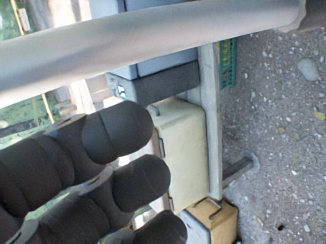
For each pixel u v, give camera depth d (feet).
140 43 0.243
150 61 3.753
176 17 0.259
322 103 3.868
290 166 4.962
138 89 3.807
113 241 0.252
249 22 0.318
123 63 0.250
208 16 0.278
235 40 4.989
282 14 0.351
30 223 0.200
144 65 3.721
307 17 0.366
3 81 0.186
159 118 4.487
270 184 5.681
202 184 5.394
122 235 0.257
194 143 4.795
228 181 5.561
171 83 4.106
